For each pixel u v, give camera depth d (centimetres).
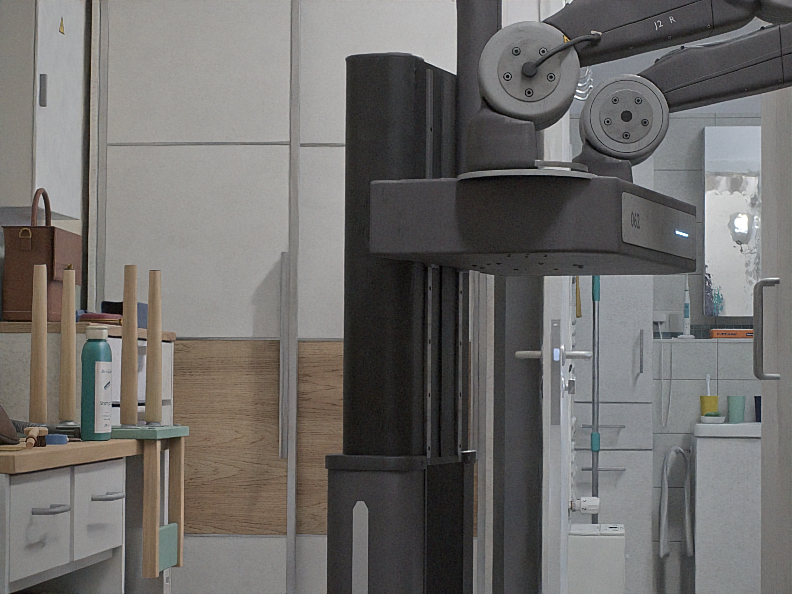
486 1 227.9
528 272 240.2
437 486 227.3
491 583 478.3
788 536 315.2
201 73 492.5
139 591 387.5
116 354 420.6
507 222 205.1
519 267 229.8
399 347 220.7
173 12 493.9
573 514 713.6
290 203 488.4
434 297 228.2
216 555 487.0
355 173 223.0
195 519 487.9
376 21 492.2
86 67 497.7
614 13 204.4
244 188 490.1
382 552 218.5
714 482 695.0
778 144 336.3
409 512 219.7
